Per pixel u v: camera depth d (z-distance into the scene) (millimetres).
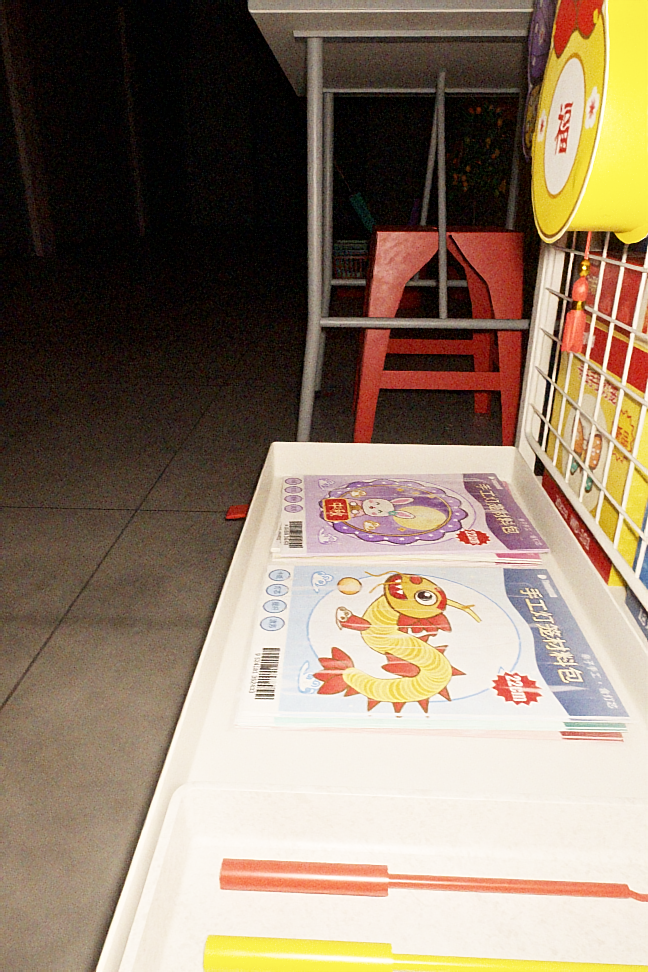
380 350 1265
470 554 699
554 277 816
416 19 877
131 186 8056
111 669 748
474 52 1077
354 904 369
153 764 624
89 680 731
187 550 998
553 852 397
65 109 6178
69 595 885
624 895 364
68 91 6232
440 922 360
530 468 832
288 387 1843
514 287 1217
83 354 2206
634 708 513
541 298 827
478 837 398
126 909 324
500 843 398
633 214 369
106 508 1130
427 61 1152
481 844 399
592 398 718
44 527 1064
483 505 795
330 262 1608
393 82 1370
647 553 597
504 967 328
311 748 476
